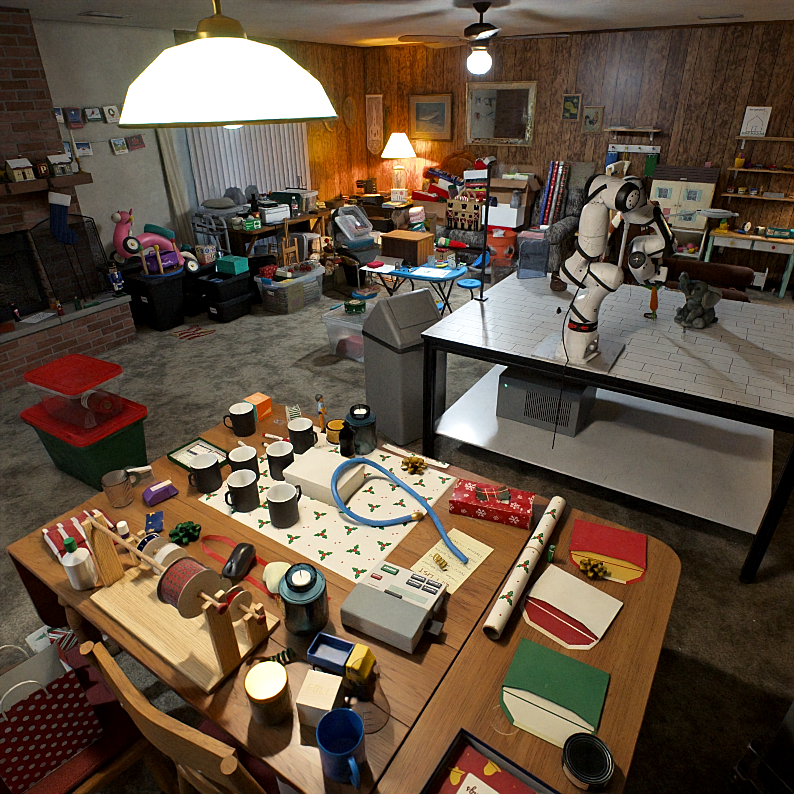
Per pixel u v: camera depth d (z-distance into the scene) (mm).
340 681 1011
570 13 4480
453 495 1520
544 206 6245
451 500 1497
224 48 873
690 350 2365
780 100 4994
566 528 1459
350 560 1372
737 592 2181
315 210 5839
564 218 6117
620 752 951
